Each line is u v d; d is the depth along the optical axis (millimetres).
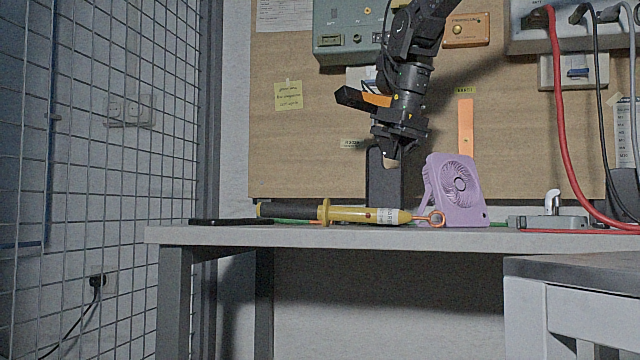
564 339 385
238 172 1396
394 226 882
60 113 1534
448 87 1212
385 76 871
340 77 1273
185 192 1427
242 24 1423
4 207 1555
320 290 1323
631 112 865
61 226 1507
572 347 389
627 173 873
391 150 877
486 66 1196
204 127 1338
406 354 1265
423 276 1268
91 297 1470
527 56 1177
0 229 1553
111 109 1455
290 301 1339
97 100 1509
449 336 1245
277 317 1344
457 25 1183
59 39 1552
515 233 703
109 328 1450
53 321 1492
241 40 1420
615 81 1133
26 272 1523
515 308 398
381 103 920
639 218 875
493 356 1220
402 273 1280
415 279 1272
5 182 1560
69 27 1547
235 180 1396
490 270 1235
